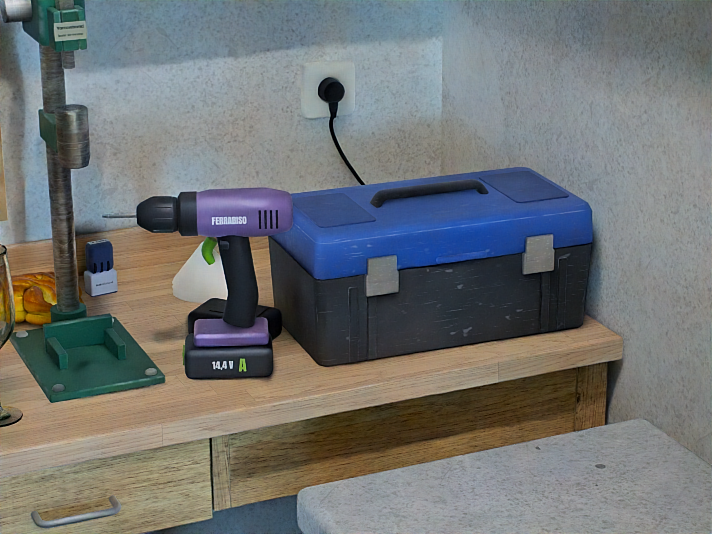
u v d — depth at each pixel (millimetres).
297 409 2087
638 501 1887
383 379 2135
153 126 2491
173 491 2063
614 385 2310
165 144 2507
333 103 2562
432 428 2217
